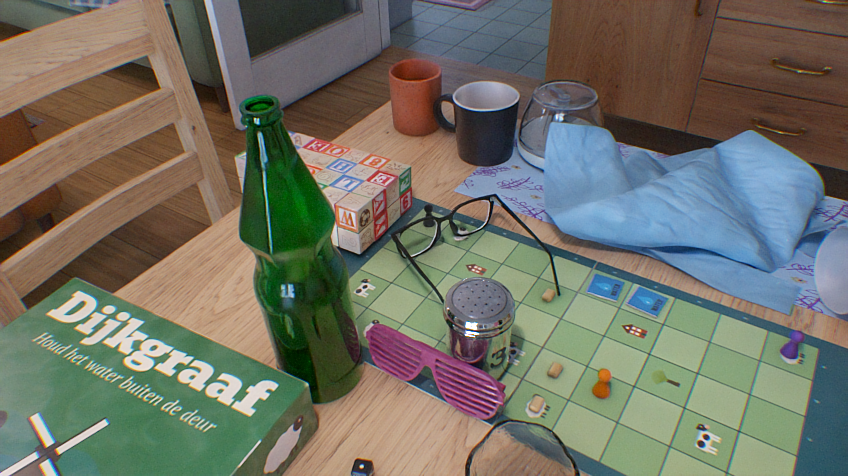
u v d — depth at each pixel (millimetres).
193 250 780
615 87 2087
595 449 549
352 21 2840
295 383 536
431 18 3465
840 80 1728
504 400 555
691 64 1916
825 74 1740
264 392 530
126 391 535
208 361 558
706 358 623
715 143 2367
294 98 2710
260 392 530
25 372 555
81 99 2810
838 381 597
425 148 953
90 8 2698
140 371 552
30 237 2042
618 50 2014
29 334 590
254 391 531
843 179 2161
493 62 2992
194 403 524
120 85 2911
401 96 940
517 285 711
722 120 1957
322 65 2781
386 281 723
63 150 878
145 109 961
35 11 2965
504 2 3628
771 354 625
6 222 1786
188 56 2484
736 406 579
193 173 1059
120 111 933
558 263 738
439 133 986
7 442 500
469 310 560
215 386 537
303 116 2629
